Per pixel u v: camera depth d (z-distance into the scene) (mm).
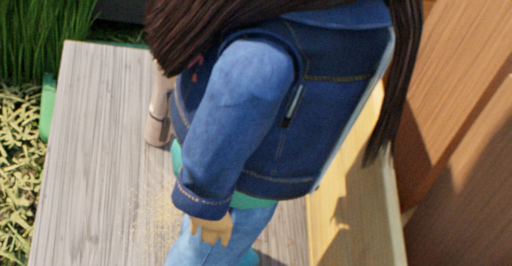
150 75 845
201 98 480
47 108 1389
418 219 629
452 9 615
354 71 430
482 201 564
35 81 1441
